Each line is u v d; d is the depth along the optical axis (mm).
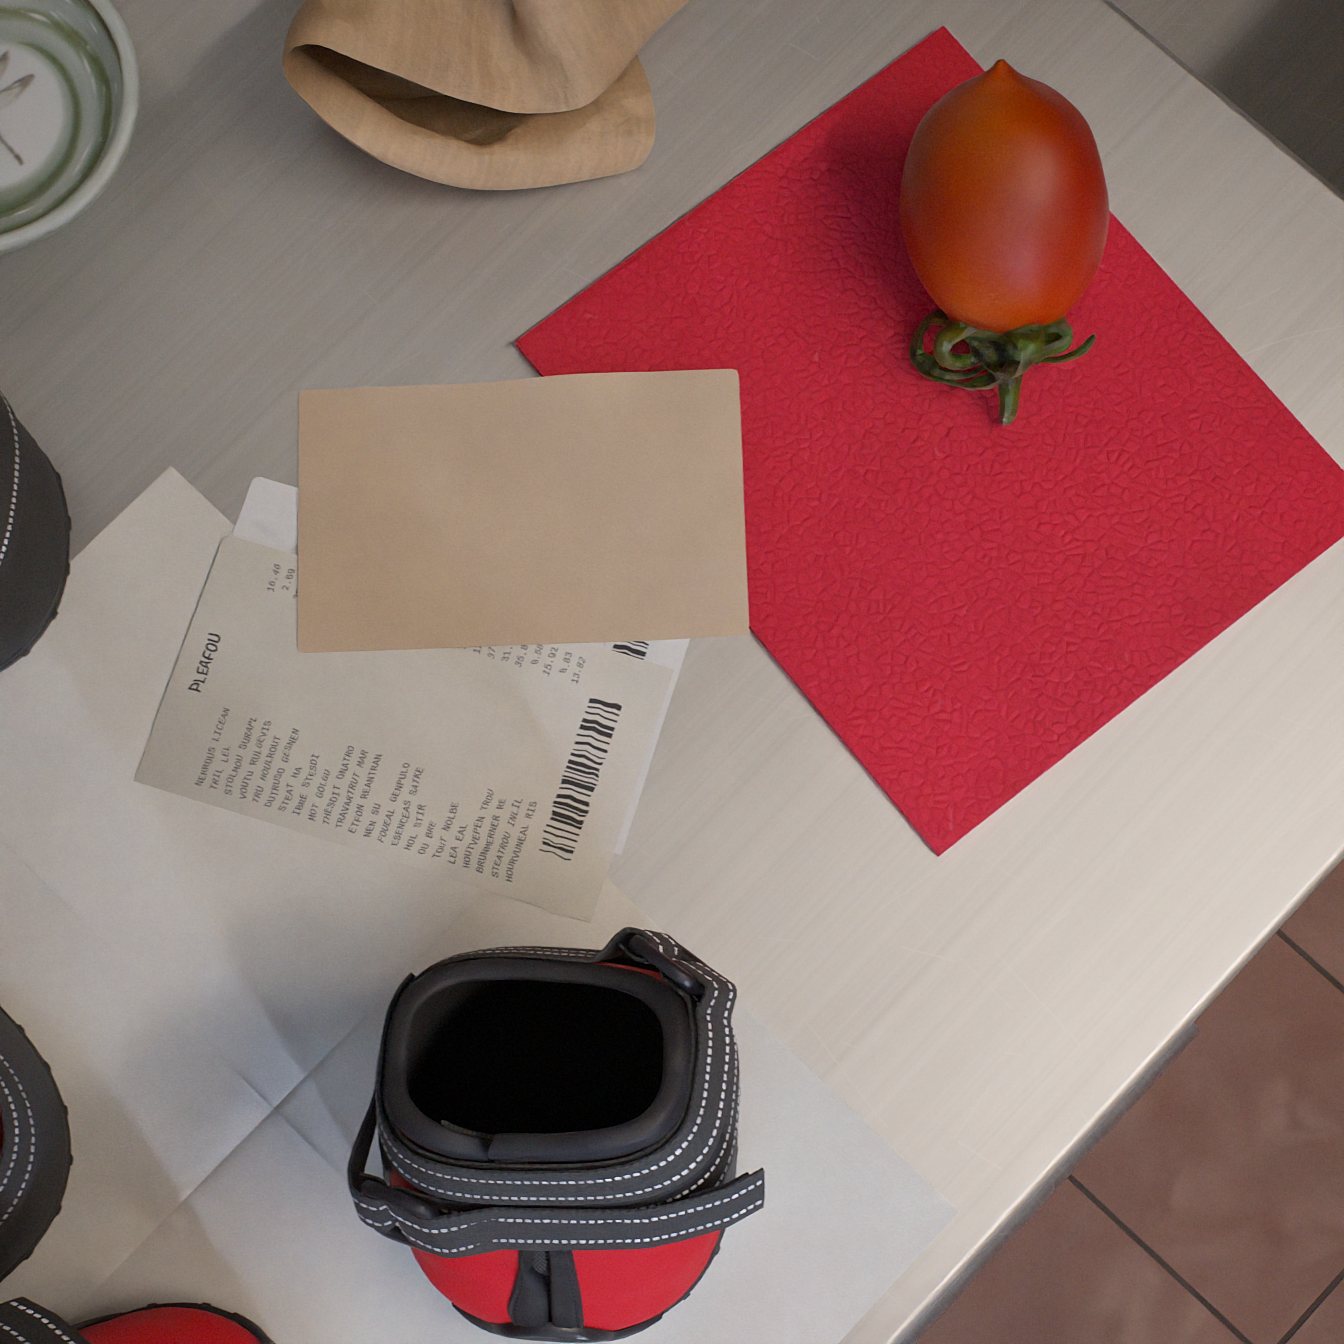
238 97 734
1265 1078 1548
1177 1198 1534
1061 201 652
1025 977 673
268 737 690
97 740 692
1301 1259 1524
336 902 681
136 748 691
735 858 681
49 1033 675
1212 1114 1544
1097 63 731
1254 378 705
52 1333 572
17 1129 600
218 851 684
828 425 704
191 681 694
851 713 686
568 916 679
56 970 678
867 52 733
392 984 676
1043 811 683
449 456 708
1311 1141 1539
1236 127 725
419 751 688
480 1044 661
